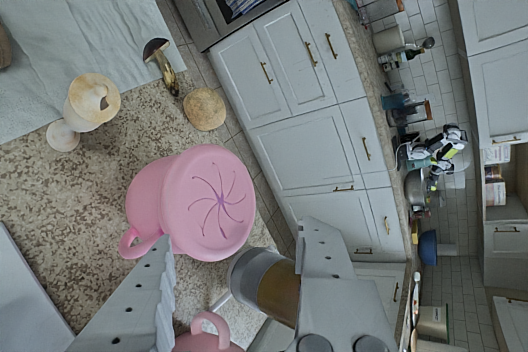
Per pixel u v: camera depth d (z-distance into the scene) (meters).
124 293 0.064
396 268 1.519
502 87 1.052
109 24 0.226
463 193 1.686
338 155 1.408
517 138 1.111
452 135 1.071
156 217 0.170
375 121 1.190
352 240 1.672
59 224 0.177
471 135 1.477
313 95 1.302
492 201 1.393
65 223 0.181
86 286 0.185
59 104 0.186
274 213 1.931
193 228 0.165
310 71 1.242
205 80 1.560
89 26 0.209
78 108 0.120
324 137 1.396
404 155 1.281
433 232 1.657
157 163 0.197
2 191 0.150
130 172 0.233
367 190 1.415
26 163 0.164
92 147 0.207
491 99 1.100
